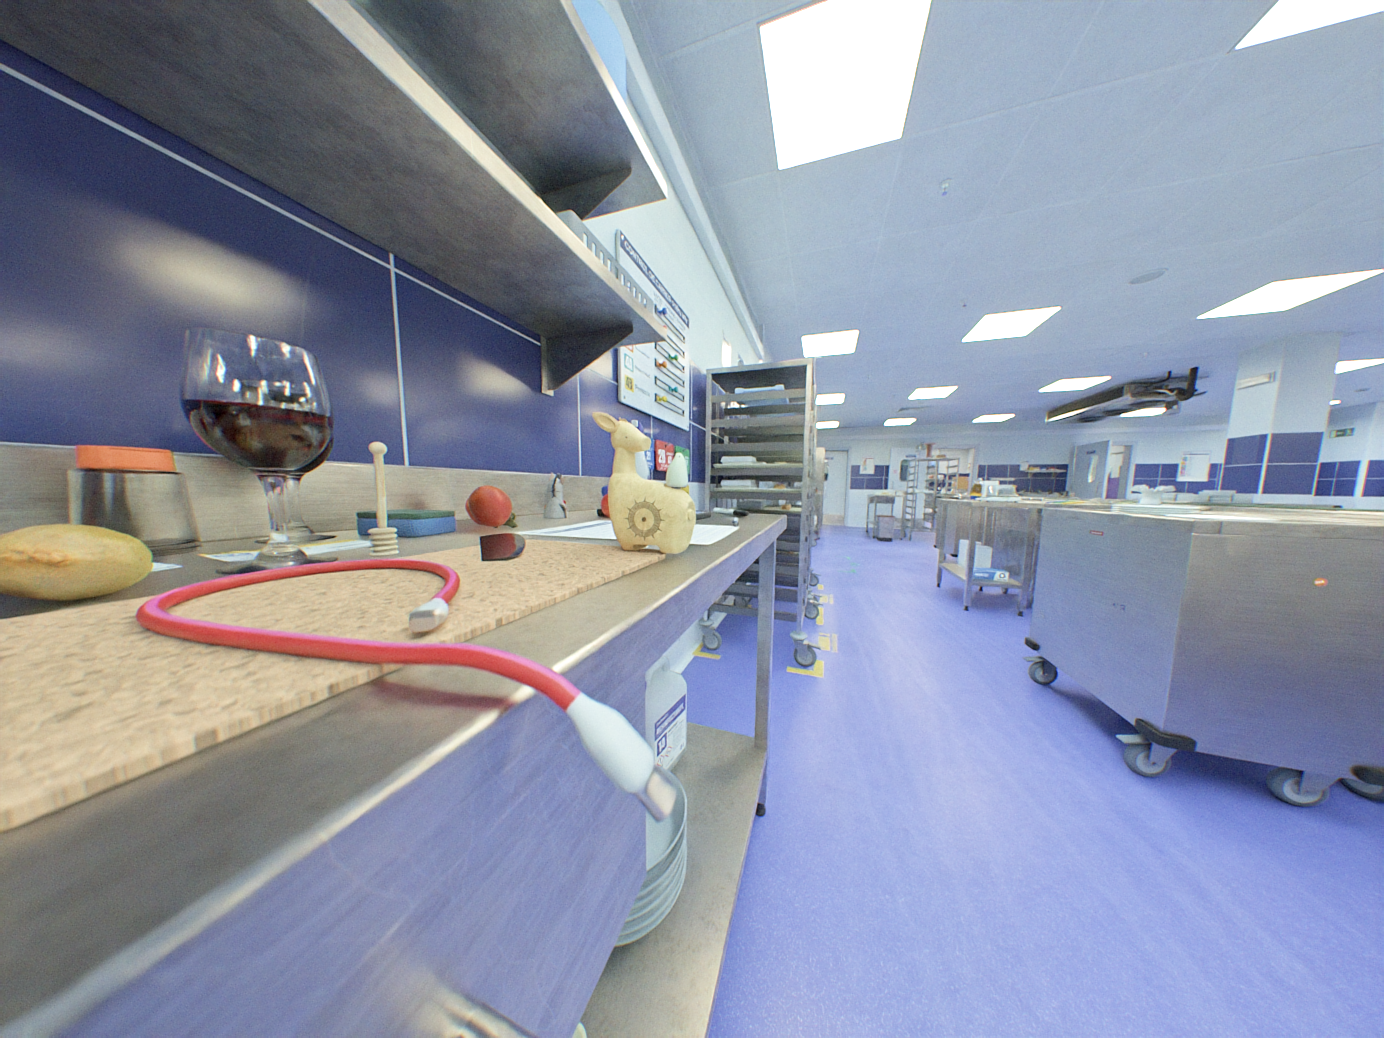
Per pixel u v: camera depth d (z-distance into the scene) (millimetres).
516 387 800
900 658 1968
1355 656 949
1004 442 8021
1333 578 949
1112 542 1307
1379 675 939
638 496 336
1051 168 1747
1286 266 2460
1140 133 1571
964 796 1081
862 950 715
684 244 1663
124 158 349
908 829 973
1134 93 1415
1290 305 2949
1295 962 707
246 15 276
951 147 1649
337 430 510
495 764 107
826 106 1476
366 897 77
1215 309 3026
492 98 630
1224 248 2291
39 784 73
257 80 320
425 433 622
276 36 288
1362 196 1881
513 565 280
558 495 743
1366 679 947
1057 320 3277
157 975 52
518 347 801
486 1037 107
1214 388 5266
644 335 844
